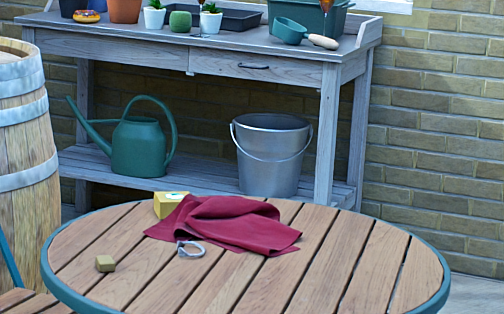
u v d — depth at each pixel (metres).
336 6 3.909
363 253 2.188
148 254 2.113
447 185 4.180
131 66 4.543
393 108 4.192
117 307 1.857
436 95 4.119
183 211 2.289
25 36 4.111
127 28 3.976
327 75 3.728
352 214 2.429
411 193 4.241
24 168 2.808
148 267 2.046
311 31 3.957
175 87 4.495
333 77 3.722
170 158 4.171
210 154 4.504
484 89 4.054
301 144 3.984
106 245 2.148
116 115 4.618
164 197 2.344
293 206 2.462
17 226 2.801
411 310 1.923
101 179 4.136
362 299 1.953
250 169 3.981
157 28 3.986
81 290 1.920
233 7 4.290
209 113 4.464
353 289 1.997
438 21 4.057
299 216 2.394
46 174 2.893
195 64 3.896
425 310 1.936
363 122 4.151
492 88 4.041
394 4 4.113
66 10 4.118
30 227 2.841
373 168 4.271
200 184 4.125
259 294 1.949
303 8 3.939
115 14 4.064
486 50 4.020
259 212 2.349
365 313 1.893
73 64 4.640
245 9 4.274
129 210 2.378
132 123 4.141
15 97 2.777
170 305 1.878
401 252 2.206
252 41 3.850
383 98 4.195
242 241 2.170
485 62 4.029
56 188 2.976
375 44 4.055
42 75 2.929
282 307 1.899
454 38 4.049
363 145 4.187
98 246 2.140
